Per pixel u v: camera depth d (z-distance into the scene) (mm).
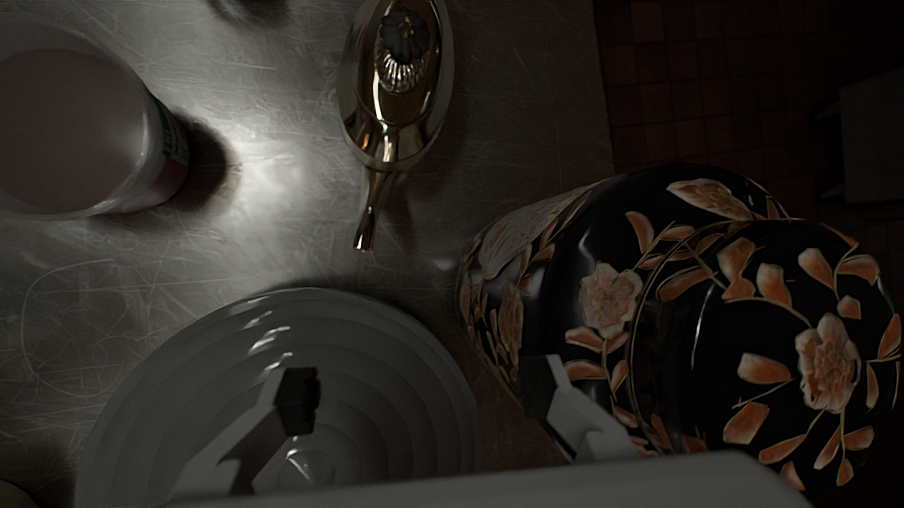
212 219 308
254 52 310
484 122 367
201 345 249
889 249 1906
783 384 143
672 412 142
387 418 286
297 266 328
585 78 395
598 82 400
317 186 329
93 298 290
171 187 283
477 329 289
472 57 361
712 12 1538
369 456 283
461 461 304
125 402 240
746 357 138
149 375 242
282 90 318
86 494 237
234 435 105
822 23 1705
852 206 1820
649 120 1481
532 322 184
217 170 307
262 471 264
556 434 183
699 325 136
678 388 139
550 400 132
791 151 1696
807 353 146
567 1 385
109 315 293
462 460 304
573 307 171
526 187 383
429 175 355
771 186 1674
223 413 255
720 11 1548
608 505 89
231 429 107
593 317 168
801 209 1736
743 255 139
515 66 373
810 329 146
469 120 363
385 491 89
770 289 140
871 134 1496
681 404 139
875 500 1970
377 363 282
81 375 290
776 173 1678
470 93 362
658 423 152
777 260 142
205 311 310
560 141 391
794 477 149
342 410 276
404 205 350
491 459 387
